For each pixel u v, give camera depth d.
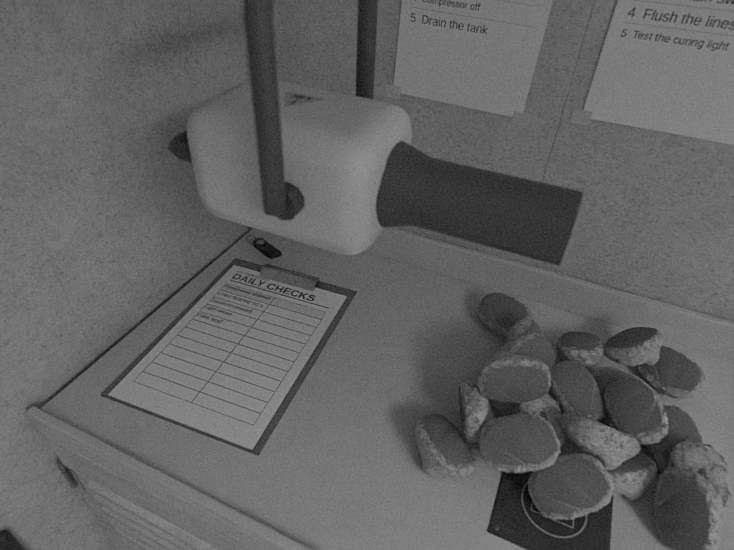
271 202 0.417
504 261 0.797
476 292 0.828
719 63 0.555
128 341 0.713
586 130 0.654
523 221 0.409
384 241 0.875
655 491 0.525
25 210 0.544
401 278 0.849
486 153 0.729
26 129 0.520
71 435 0.579
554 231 0.401
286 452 0.585
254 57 0.346
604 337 0.756
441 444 0.555
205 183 0.486
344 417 0.626
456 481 0.565
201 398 0.635
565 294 0.782
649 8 0.554
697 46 0.555
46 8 0.503
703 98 0.580
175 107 0.701
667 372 0.666
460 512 0.537
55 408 0.621
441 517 0.532
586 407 0.604
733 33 0.536
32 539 0.689
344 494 0.548
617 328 0.773
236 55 0.788
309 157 0.419
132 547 0.744
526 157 0.707
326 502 0.540
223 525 0.529
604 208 0.702
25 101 0.511
